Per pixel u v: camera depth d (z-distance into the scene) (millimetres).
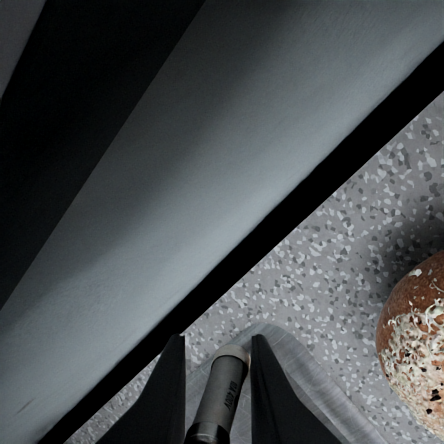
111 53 71
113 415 428
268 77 121
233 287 328
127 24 68
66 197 98
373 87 221
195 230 207
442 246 270
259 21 94
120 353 382
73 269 138
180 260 239
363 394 329
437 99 240
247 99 124
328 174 371
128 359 467
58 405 378
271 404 127
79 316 188
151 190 129
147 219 148
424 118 246
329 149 278
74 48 65
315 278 305
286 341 328
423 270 250
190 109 105
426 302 244
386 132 413
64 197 98
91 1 60
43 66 63
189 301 422
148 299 267
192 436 128
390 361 264
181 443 141
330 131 236
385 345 266
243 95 120
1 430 284
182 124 109
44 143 78
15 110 66
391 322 259
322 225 288
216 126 124
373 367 317
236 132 139
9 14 54
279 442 117
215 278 416
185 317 527
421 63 257
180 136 113
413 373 258
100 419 436
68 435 828
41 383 249
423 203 263
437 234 268
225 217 229
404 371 260
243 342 339
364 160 482
